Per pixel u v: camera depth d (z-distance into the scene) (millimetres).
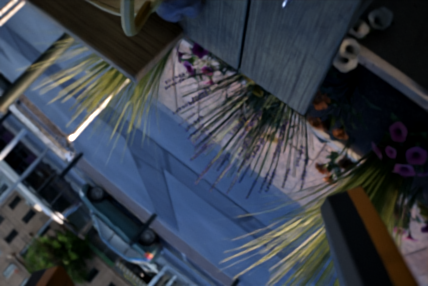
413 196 1083
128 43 576
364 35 836
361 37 836
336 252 68
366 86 944
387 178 915
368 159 955
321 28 407
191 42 1335
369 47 861
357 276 58
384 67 854
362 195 78
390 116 969
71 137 2126
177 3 481
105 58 574
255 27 479
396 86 866
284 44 468
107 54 570
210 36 559
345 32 403
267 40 484
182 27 589
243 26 496
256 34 488
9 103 1288
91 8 598
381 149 927
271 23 454
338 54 856
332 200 80
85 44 584
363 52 864
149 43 577
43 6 600
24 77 1302
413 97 854
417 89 835
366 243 64
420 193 1124
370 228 67
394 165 918
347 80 946
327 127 967
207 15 524
